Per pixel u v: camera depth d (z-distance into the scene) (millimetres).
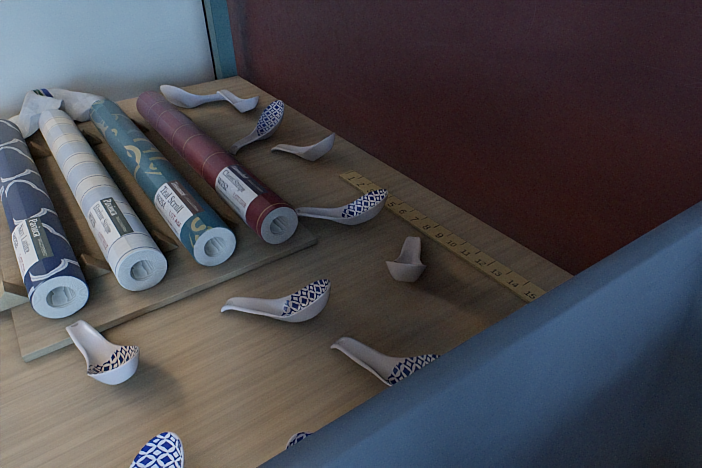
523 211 707
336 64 965
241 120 1047
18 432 469
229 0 1257
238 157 911
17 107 1267
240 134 991
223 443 454
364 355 516
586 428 284
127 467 438
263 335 558
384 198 689
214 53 1253
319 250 681
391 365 507
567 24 563
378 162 883
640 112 531
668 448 352
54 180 835
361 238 701
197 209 647
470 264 649
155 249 596
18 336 553
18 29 1198
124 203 679
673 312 286
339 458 159
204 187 806
